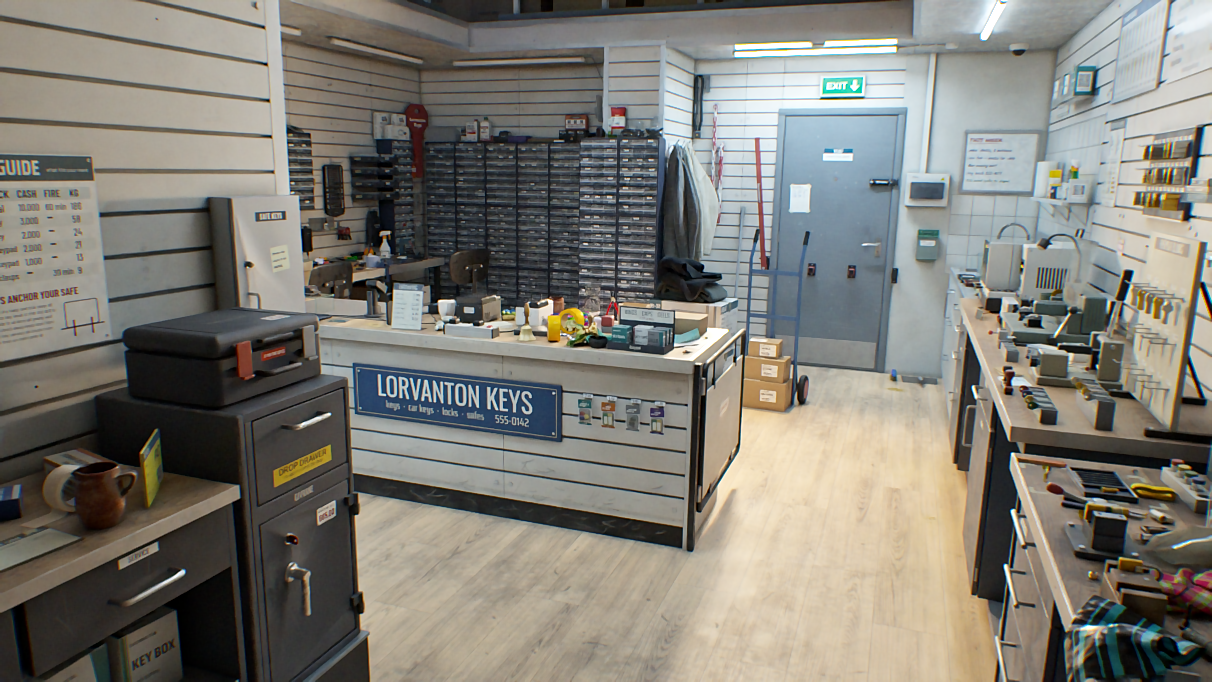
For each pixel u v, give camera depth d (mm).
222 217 2163
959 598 3057
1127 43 3783
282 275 2343
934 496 4034
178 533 1606
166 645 1759
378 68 6910
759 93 6497
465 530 3570
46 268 1767
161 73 2003
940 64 6019
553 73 7053
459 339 3568
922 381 6242
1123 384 2620
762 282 6766
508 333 3697
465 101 7387
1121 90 3819
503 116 7287
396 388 3764
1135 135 3541
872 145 6283
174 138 2054
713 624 2855
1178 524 1651
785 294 6722
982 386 3063
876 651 2707
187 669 1836
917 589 3119
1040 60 5796
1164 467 1893
